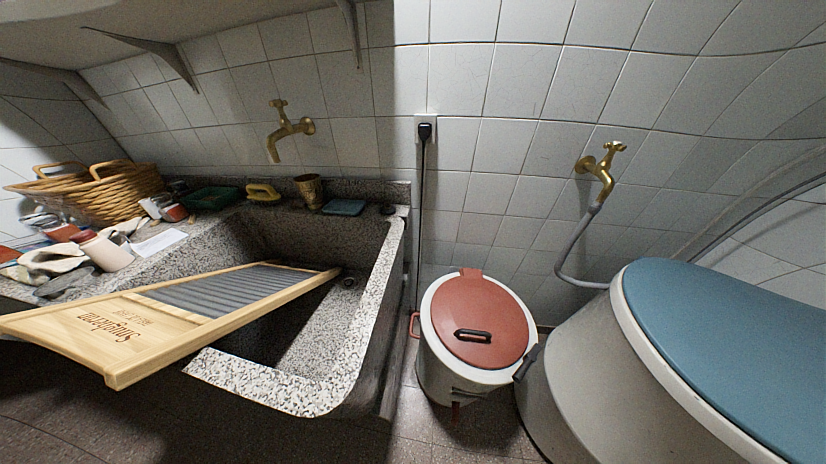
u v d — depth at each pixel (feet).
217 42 1.389
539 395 2.021
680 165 1.348
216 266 1.830
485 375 1.359
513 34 1.114
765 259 1.381
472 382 1.372
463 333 1.468
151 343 0.719
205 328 0.869
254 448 2.223
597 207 1.362
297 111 1.682
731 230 1.569
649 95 1.135
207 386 2.782
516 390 2.537
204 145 2.089
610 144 1.232
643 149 1.352
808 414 0.665
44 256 1.139
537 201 1.836
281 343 1.643
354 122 1.668
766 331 0.907
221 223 1.859
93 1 0.842
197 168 2.346
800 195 1.271
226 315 1.011
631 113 1.229
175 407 2.505
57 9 0.895
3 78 1.574
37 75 1.690
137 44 1.222
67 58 1.402
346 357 0.829
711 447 0.754
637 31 0.957
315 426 2.461
